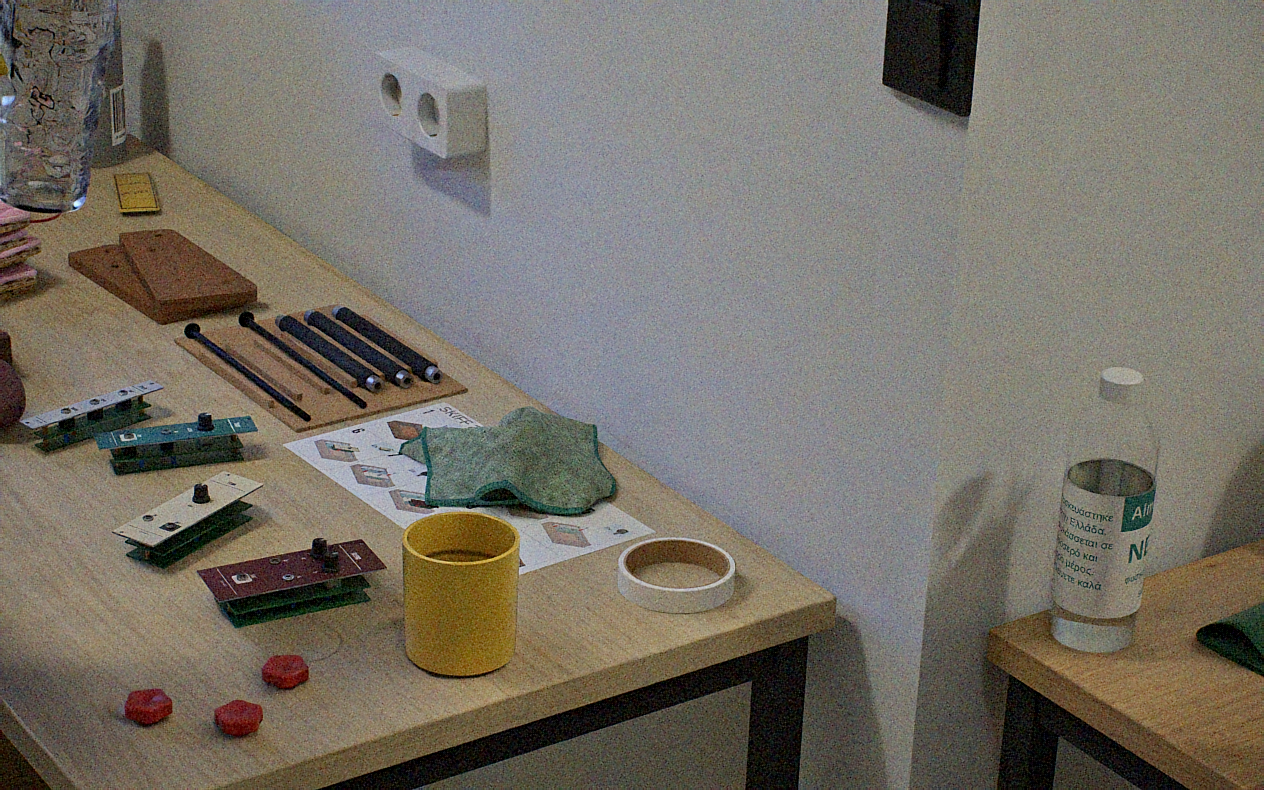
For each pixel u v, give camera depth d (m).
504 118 2.242
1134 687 1.839
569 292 2.211
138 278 2.458
